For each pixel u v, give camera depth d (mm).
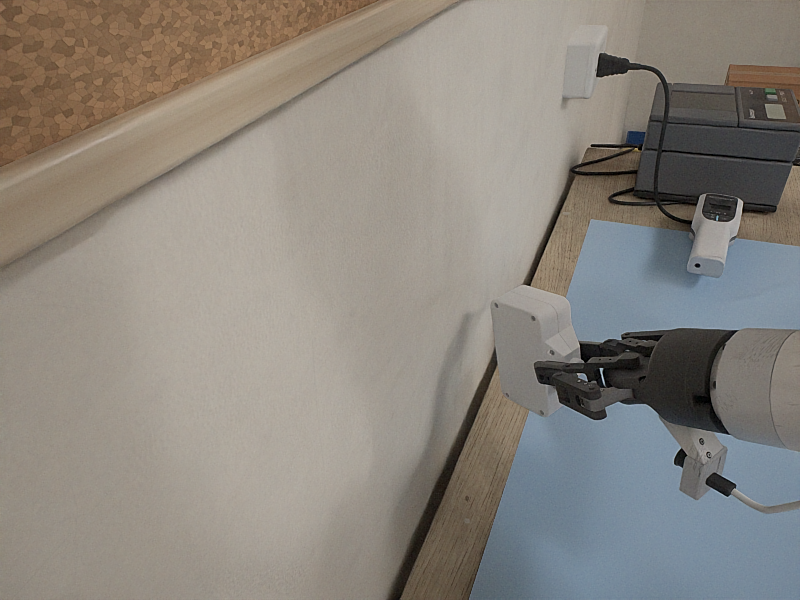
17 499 158
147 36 154
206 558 247
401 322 418
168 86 164
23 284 148
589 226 996
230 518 258
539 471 598
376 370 390
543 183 904
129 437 192
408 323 433
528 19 605
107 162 143
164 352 200
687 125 960
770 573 499
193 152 170
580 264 903
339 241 305
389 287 383
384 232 358
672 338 431
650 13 2702
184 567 233
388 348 403
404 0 282
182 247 198
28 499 161
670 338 432
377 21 260
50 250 153
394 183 358
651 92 2889
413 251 413
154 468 206
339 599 407
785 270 857
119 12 145
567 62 881
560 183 1095
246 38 191
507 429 647
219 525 251
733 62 2683
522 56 612
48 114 133
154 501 209
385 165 341
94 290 168
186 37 167
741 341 386
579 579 505
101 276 170
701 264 809
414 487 536
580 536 537
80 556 182
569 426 643
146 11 153
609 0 1283
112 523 192
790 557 509
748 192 981
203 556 244
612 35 1503
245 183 223
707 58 2714
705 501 558
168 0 159
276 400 276
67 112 138
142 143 152
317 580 364
